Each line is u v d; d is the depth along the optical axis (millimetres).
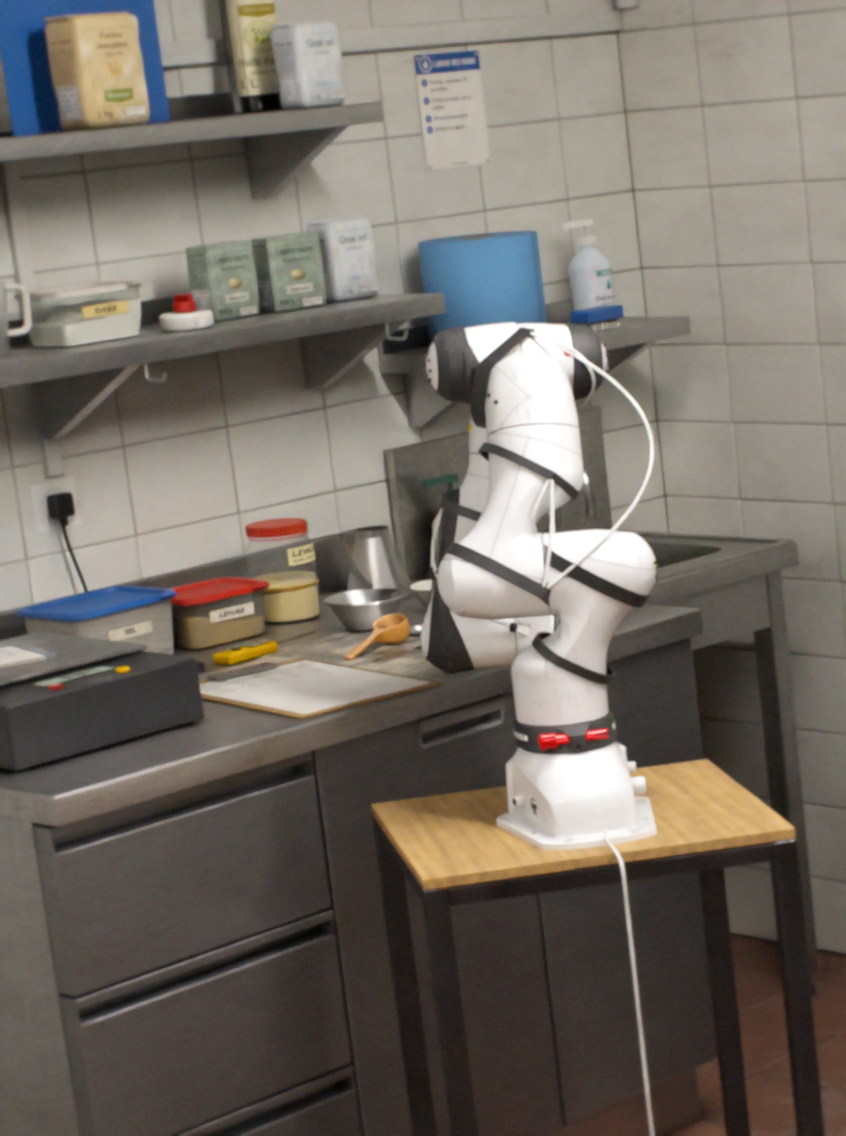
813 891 5119
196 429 4389
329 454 4582
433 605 3622
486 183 4784
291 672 3939
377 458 4656
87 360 3913
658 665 4125
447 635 3602
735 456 5013
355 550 4446
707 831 3337
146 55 4145
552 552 3347
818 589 4950
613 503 5057
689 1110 4355
